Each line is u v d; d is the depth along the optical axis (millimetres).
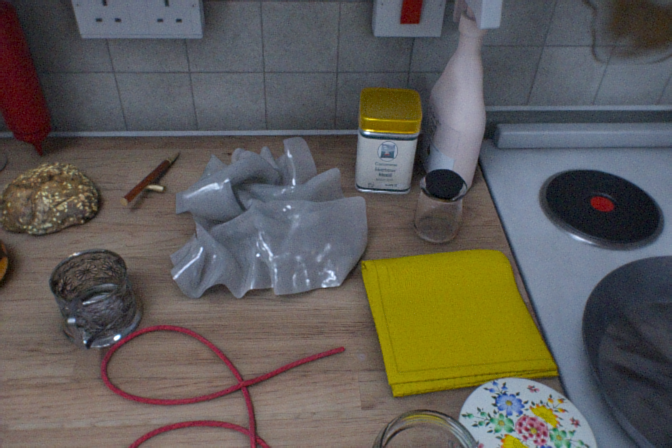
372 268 690
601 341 649
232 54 826
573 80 887
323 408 592
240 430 569
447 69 759
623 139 913
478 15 678
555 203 815
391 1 758
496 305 672
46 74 828
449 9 802
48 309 666
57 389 597
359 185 821
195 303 679
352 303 687
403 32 787
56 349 630
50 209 744
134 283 697
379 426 581
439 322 654
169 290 691
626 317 674
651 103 923
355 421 584
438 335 642
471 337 641
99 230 756
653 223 794
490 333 645
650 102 921
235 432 571
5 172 829
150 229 760
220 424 572
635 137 912
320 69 849
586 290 717
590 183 849
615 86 898
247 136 908
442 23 784
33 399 588
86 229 756
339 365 628
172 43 810
